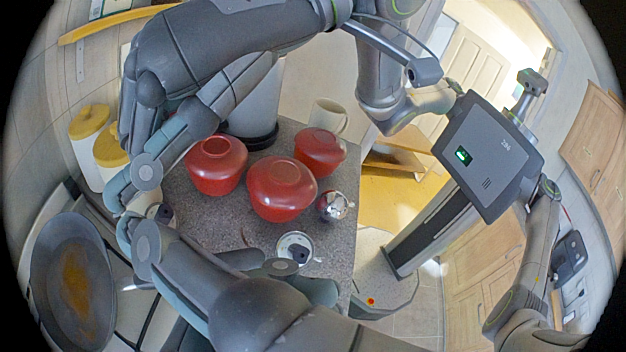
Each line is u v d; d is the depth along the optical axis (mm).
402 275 1082
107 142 182
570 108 539
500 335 137
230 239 315
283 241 300
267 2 89
